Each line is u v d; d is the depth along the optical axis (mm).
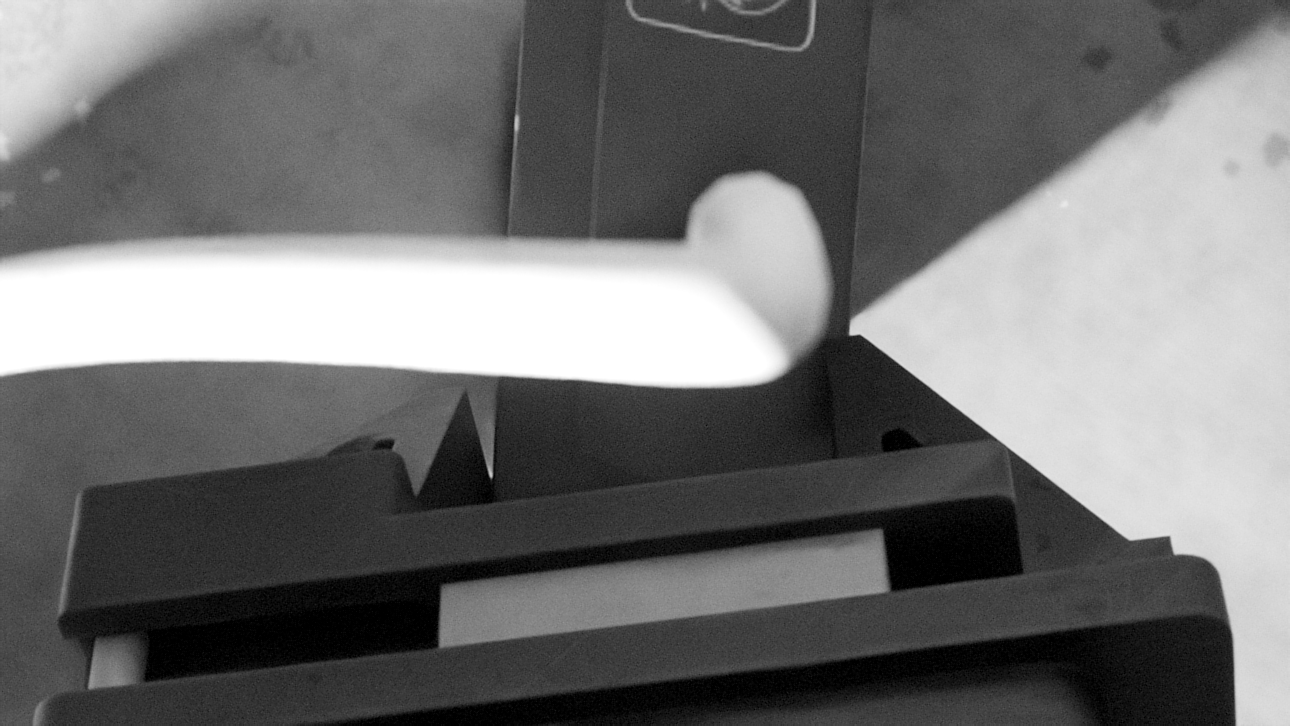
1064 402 464
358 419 459
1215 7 458
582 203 327
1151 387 464
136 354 153
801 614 264
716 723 262
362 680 266
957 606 262
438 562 276
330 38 452
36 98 451
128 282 149
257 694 267
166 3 450
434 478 304
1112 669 262
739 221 130
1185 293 463
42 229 453
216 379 457
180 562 280
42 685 461
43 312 154
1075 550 299
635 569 275
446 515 280
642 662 263
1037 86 458
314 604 278
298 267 141
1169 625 259
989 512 273
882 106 457
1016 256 461
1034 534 302
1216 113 460
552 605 273
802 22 326
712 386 329
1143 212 461
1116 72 458
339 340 140
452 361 136
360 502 283
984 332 462
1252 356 464
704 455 330
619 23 324
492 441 460
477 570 276
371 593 277
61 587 459
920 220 459
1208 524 467
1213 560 467
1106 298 462
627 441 330
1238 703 470
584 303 129
